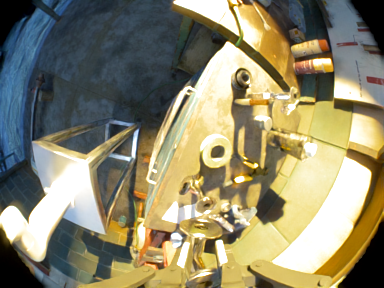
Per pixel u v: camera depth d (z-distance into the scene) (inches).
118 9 28.42
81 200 10.67
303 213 9.86
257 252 12.43
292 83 15.32
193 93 15.21
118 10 28.66
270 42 12.71
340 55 5.65
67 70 30.44
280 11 11.25
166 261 12.66
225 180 13.87
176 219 13.86
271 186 17.76
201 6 9.68
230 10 10.40
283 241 10.00
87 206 11.05
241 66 11.00
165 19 35.91
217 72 10.83
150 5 31.78
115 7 27.42
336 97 8.28
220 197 14.45
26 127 25.36
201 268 2.78
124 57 37.20
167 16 35.57
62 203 8.02
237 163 13.65
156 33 37.24
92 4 21.52
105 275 18.36
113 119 38.19
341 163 6.98
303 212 9.95
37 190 25.68
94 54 32.99
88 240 30.47
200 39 34.79
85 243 27.67
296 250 7.07
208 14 10.21
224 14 10.69
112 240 40.14
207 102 11.18
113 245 37.54
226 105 11.66
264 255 10.94
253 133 13.19
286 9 11.19
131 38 35.47
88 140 41.17
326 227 5.19
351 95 5.32
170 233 19.05
